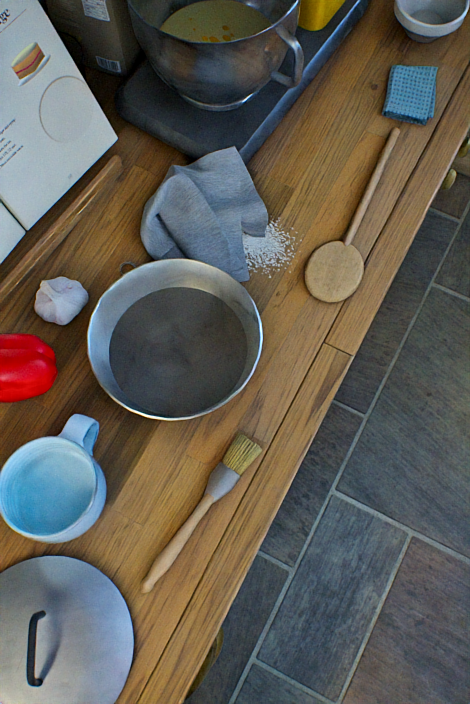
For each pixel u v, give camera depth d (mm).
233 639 1578
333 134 943
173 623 737
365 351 1808
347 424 1743
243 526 770
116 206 907
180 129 906
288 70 936
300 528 1659
